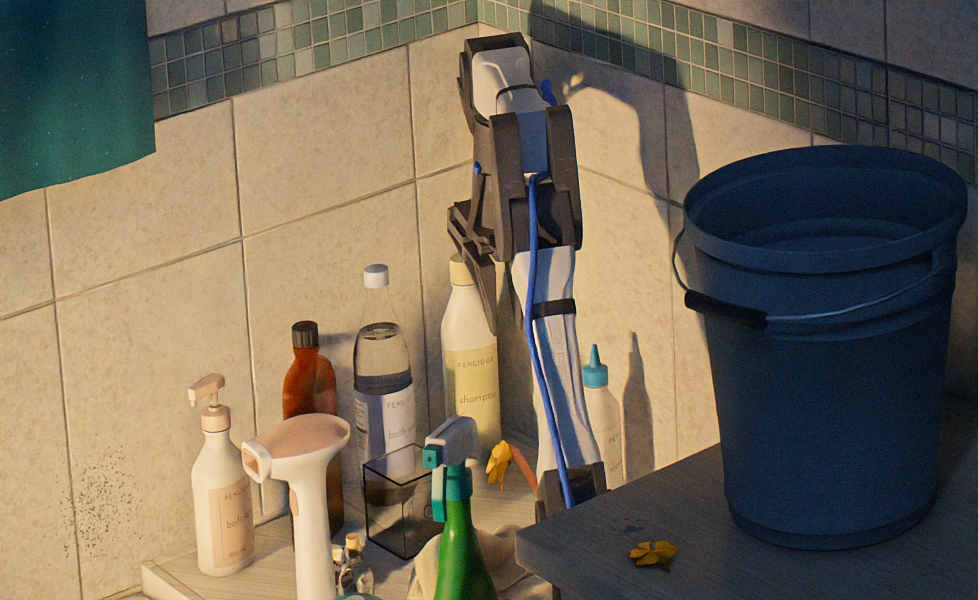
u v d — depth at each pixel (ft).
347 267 10.988
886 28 9.039
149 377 10.575
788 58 9.512
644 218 10.394
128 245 10.457
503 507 10.717
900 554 7.986
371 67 10.930
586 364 10.872
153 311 10.549
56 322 10.344
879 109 9.131
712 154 9.971
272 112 10.717
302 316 10.905
